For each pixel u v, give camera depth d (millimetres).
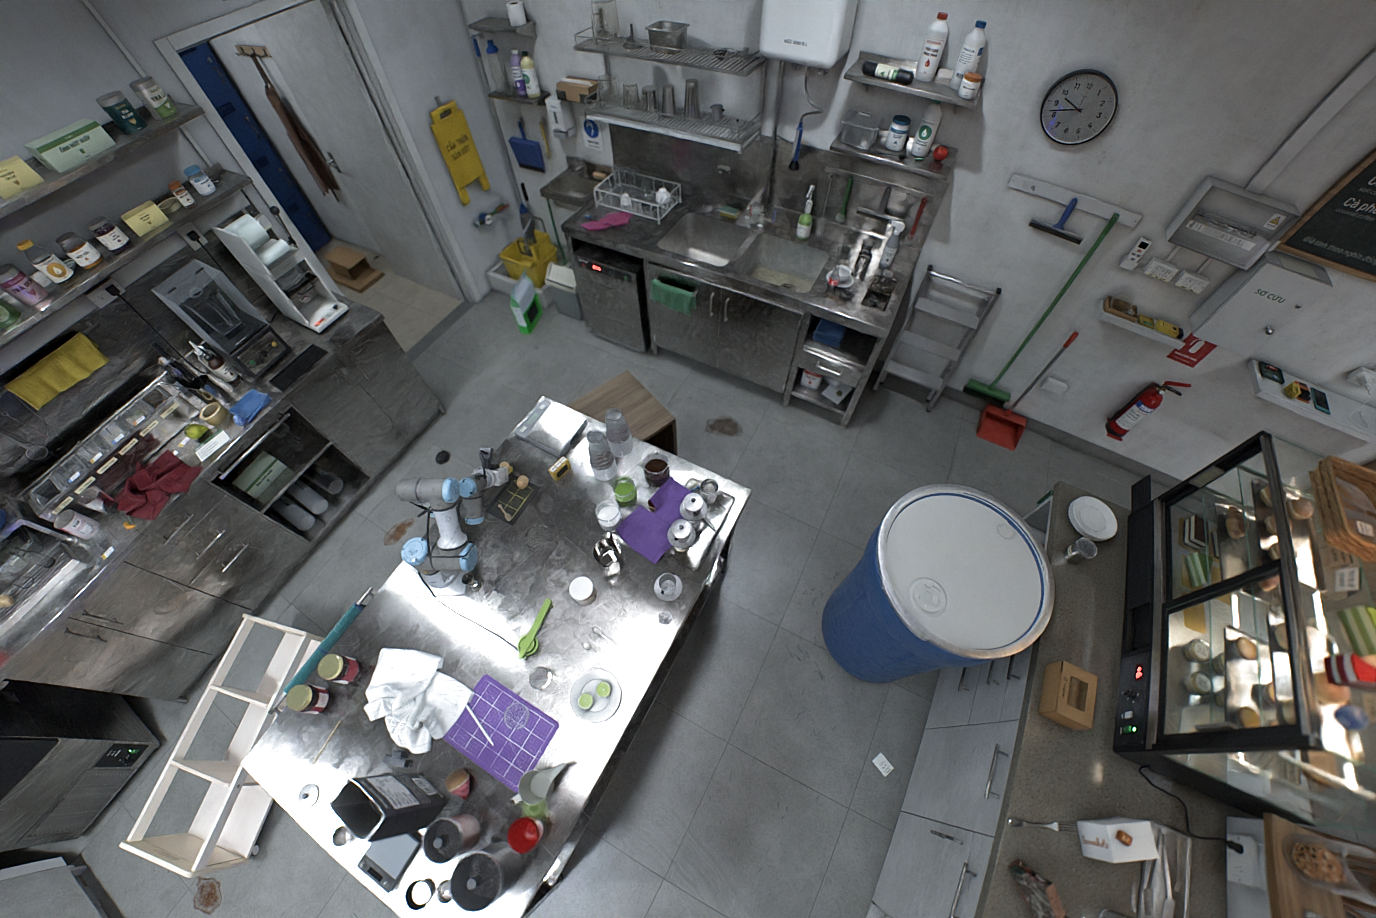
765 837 1887
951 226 2296
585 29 2231
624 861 1850
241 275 2190
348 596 2470
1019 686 1473
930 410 3044
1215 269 1798
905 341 2792
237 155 1958
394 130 2614
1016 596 1455
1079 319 2298
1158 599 1337
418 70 2534
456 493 1403
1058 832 1160
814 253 2656
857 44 1895
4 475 1628
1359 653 821
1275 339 1841
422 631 1527
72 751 1665
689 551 1664
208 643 2156
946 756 1715
